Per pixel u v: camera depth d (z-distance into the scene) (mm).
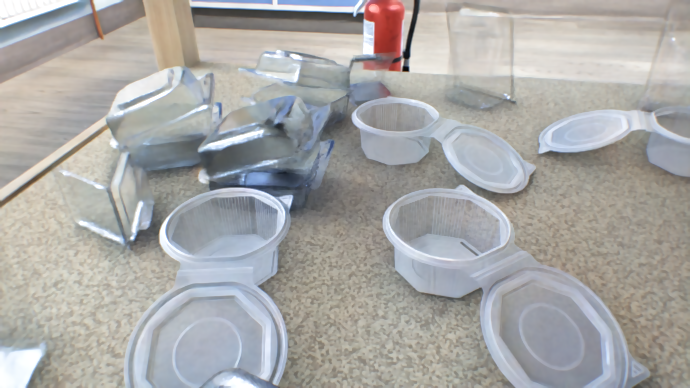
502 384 407
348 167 709
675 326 458
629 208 616
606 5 2242
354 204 630
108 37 2105
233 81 1007
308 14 2105
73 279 518
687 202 626
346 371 419
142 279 517
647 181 669
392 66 1264
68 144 817
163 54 1067
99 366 426
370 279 513
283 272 524
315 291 499
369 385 407
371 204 629
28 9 1680
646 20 2240
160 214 615
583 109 871
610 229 581
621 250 549
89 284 512
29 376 419
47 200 644
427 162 719
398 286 504
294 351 437
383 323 463
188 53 1076
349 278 515
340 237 573
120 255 550
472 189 657
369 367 422
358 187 664
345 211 617
